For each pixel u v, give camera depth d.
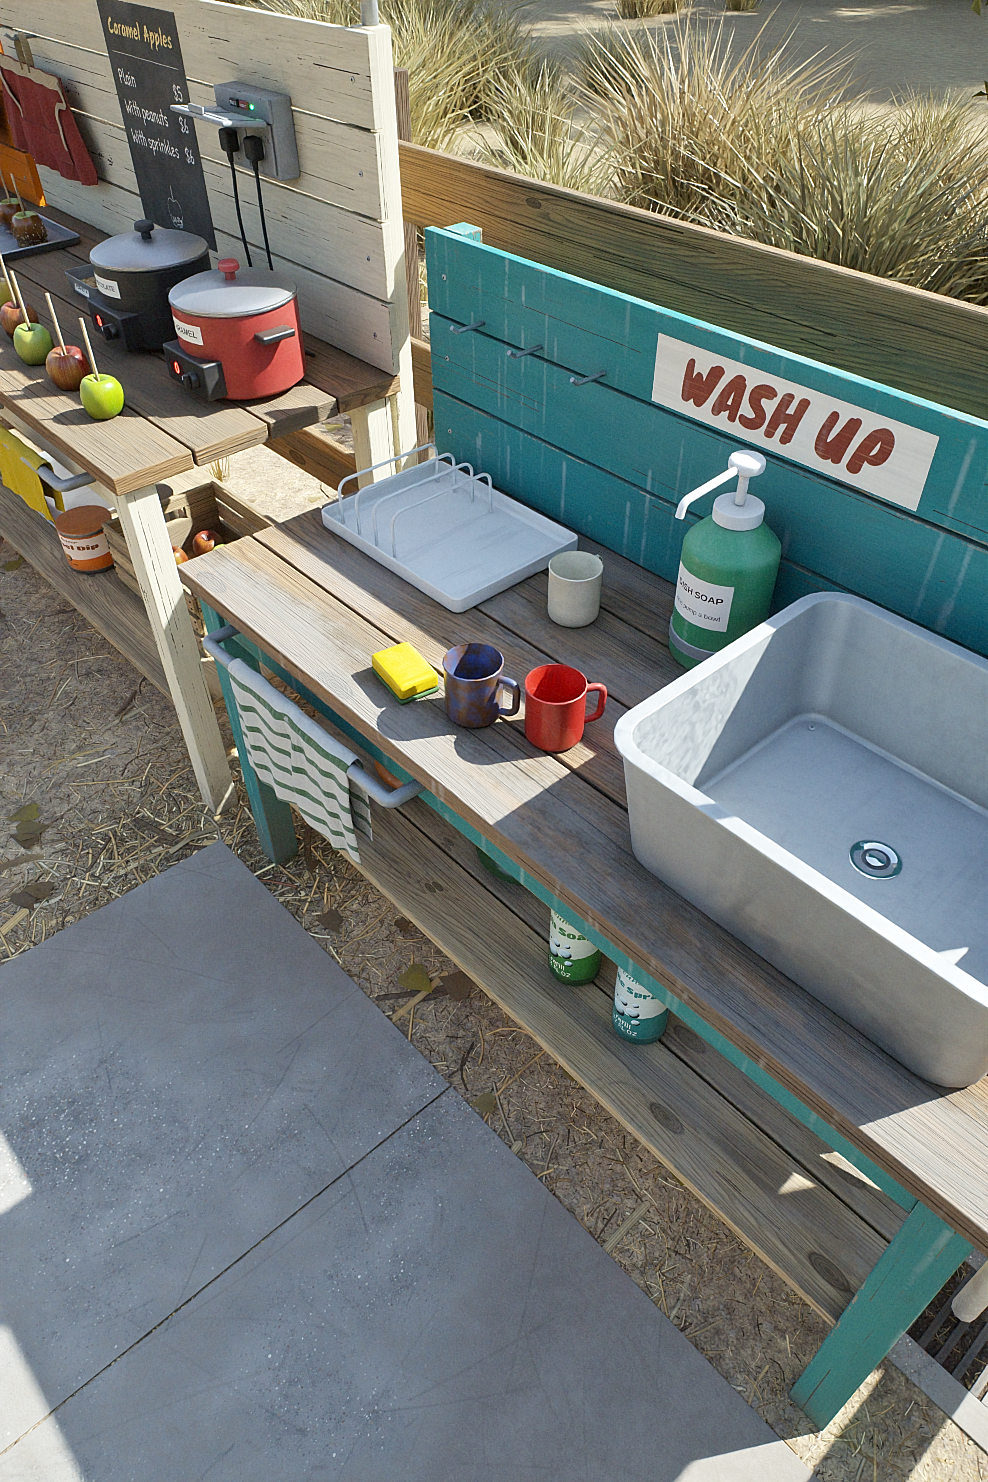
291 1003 1.936
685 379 1.439
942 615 1.306
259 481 3.431
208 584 1.675
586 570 1.585
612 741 1.388
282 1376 1.477
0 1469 1.398
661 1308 1.543
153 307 1.996
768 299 1.486
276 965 1.999
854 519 1.338
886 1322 1.148
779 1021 1.068
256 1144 1.733
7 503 2.746
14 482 2.024
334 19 8.416
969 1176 0.947
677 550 1.612
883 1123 0.985
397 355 1.956
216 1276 1.579
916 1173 0.949
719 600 1.388
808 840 1.235
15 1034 1.893
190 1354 1.499
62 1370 1.486
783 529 1.434
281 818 2.118
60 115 2.436
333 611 1.616
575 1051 1.530
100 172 2.511
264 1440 1.420
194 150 2.135
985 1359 1.488
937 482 1.225
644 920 1.166
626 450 1.594
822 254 4.094
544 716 1.325
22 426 2.047
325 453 2.689
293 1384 1.470
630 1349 1.499
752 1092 1.479
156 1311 1.543
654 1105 1.465
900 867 1.200
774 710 1.349
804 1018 1.070
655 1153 1.425
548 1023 1.565
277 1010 1.925
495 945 1.673
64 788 2.370
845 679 1.346
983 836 1.237
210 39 1.912
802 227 4.081
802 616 1.287
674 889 1.187
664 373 1.463
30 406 1.902
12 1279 1.578
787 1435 1.422
